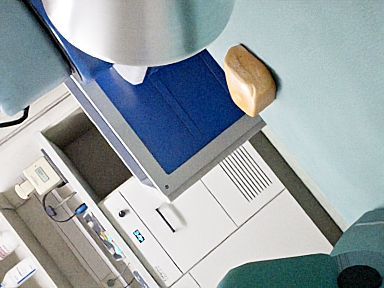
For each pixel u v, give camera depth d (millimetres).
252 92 255
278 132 304
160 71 682
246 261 2253
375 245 206
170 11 170
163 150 676
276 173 2395
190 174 678
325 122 238
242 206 2291
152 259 2211
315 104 234
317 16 184
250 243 2268
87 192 2246
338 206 300
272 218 2297
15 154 2785
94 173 2803
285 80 245
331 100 218
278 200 2314
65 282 2609
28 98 507
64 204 2710
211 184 2292
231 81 264
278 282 80
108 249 2582
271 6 208
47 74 494
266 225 2289
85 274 2723
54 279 2448
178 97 685
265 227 2287
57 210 2701
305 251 2289
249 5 225
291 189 2390
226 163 2315
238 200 2294
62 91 2840
